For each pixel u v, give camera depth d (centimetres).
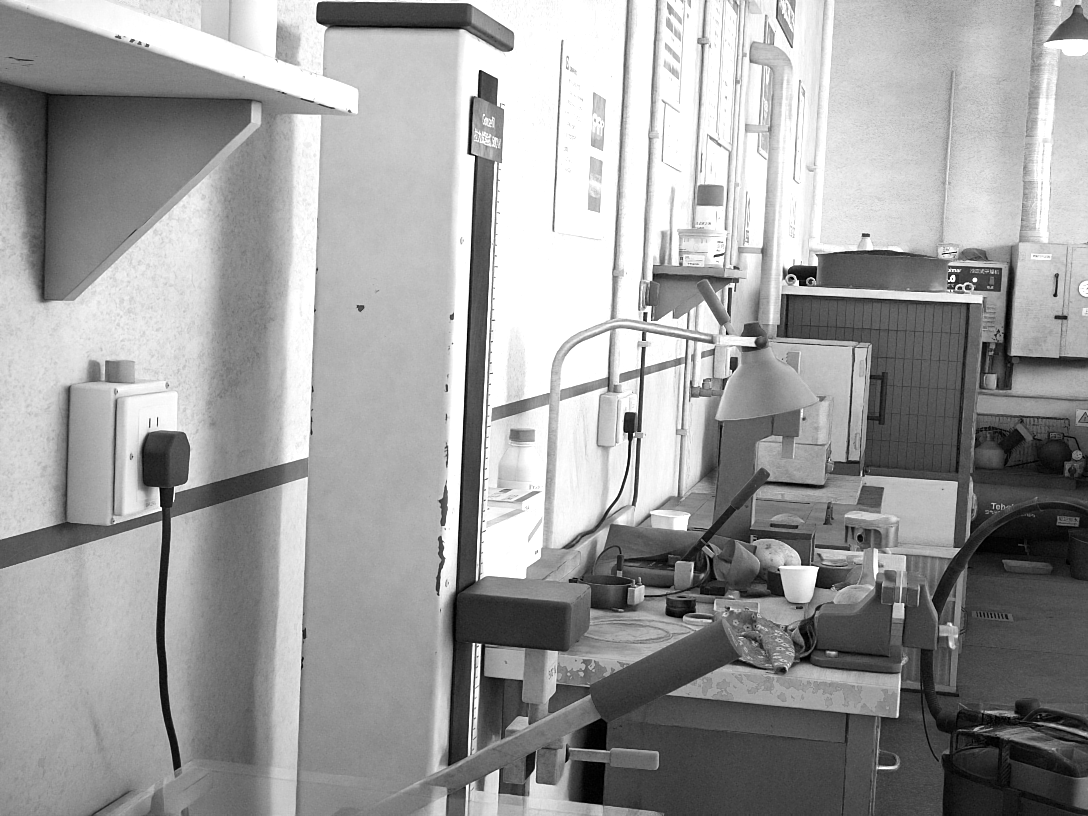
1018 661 645.6
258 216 151.7
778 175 548.4
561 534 296.3
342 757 149.0
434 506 145.5
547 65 261.7
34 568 116.5
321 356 146.7
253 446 154.1
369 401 146.1
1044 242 864.1
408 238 144.3
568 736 152.2
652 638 254.5
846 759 236.0
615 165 324.6
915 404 594.5
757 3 523.9
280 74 104.6
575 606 148.2
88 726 125.9
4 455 111.7
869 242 703.2
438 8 141.7
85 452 119.4
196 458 141.9
